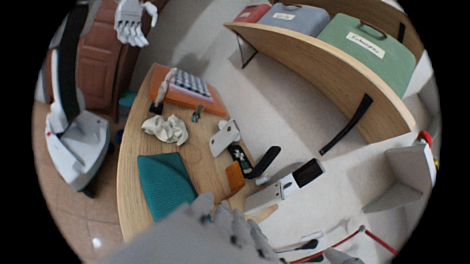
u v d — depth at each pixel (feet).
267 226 1.214
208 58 3.593
